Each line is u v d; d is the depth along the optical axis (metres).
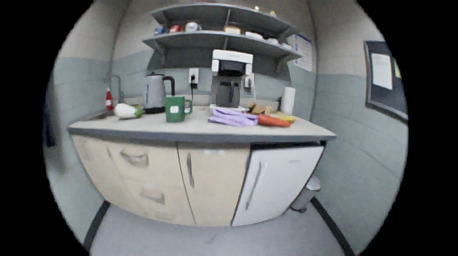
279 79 0.830
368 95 0.264
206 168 0.380
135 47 0.554
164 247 0.389
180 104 0.353
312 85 0.874
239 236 0.585
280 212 0.662
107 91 0.553
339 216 0.374
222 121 0.380
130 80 0.664
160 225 0.567
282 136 0.332
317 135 0.358
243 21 0.565
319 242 0.324
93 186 0.361
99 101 0.514
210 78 0.777
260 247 0.470
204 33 0.471
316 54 0.739
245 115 0.419
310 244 0.352
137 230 0.427
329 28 0.397
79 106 0.276
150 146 0.323
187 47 0.657
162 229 0.537
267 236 0.559
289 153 0.411
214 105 0.577
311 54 0.740
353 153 0.446
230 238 0.568
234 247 0.489
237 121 0.373
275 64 0.777
